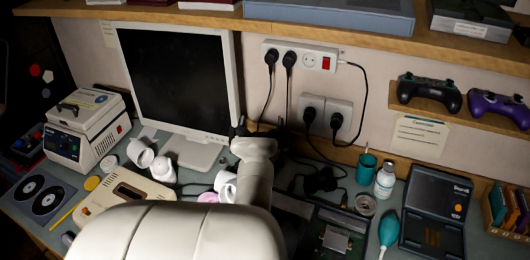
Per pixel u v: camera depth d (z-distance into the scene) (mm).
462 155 764
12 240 1756
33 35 1063
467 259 651
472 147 739
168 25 727
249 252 109
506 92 627
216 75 765
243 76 932
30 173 937
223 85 775
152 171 833
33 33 1061
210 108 840
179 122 924
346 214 735
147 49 800
